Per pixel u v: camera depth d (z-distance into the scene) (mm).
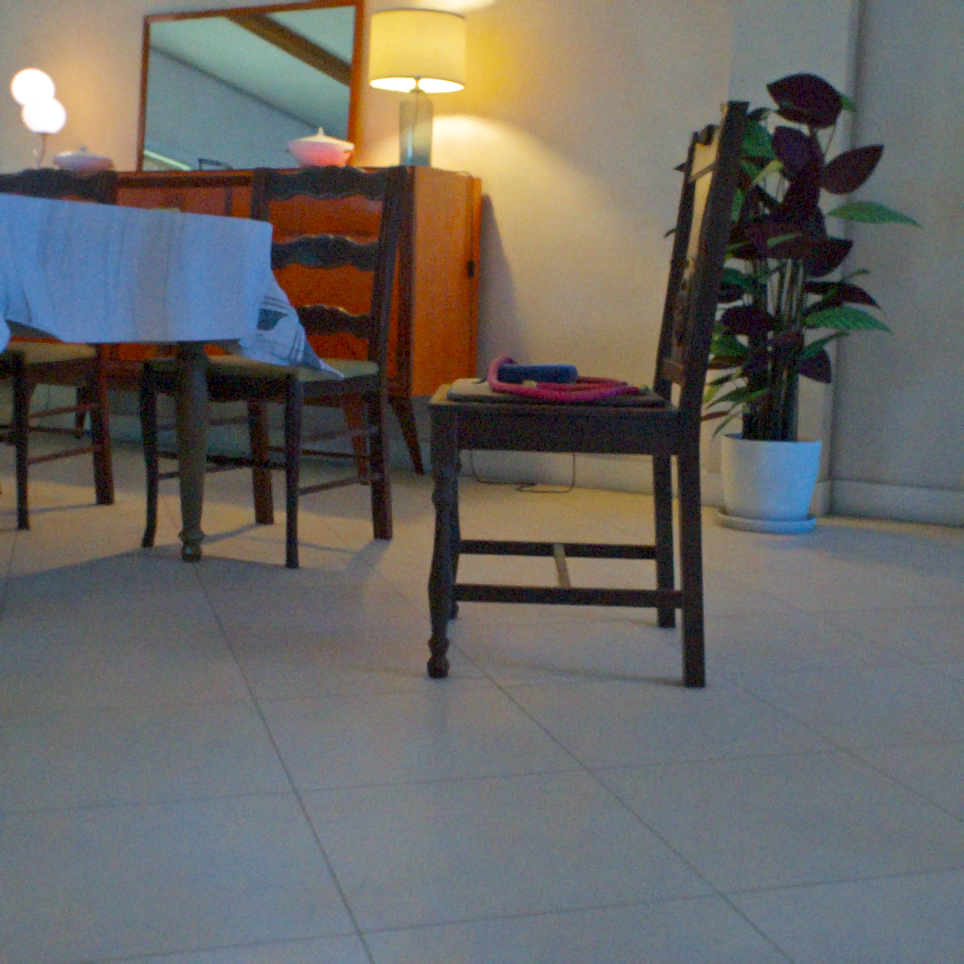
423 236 4336
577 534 3702
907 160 4009
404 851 1574
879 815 1731
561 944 1360
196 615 2663
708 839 1637
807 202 3515
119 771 1802
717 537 3723
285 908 1420
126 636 2489
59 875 1482
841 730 2071
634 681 2301
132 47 5329
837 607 2910
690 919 1424
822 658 2488
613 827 1664
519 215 4621
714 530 3835
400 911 1421
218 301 2946
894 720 2129
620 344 4499
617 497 4409
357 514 3917
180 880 1479
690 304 2323
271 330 3111
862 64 4039
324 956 1321
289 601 2807
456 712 2100
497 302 4696
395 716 2071
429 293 4402
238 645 2451
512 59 4571
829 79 3973
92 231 2599
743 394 3892
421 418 4891
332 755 1890
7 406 5845
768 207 3792
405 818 1672
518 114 4582
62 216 2524
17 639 2445
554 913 1428
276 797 1728
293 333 3110
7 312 2458
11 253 2421
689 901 1466
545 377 2380
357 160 4900
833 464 4209
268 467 3145
